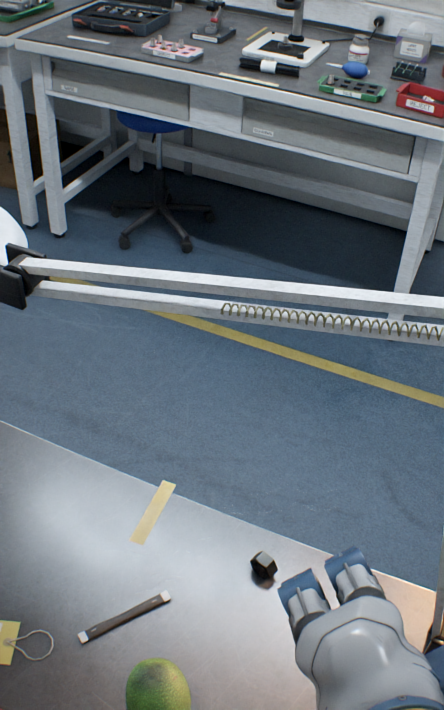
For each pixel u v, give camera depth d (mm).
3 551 779
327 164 3019
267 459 1994
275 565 777
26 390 2122
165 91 2250
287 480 1939
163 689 602
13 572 759
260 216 3077
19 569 763
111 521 829
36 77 2385
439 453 2063
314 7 2561
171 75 2139
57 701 649
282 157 3083
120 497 858
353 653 303
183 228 2946
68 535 806
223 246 2860
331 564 381
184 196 3165
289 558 810
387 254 2917
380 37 2617
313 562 809
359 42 2232
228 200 3167
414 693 292
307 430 2096
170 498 865
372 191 3012
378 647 304
